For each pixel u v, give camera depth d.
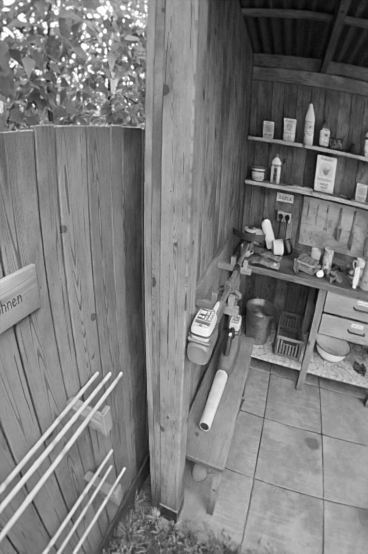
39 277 0.624
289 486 1.489
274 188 2.354
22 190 0.535
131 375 1.203
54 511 0.749
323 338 2.384
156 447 1.157
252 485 1.517
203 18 0.641
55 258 0.672
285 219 2.325
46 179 0.599
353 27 1.337
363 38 1.422
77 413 0.734
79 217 0.736
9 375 0.560
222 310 1.124
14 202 0.520
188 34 0.622
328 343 2.366
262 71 2.075
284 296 2.603
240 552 1.188
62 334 0.736
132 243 1.052
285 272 1.952
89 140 0.716
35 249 0.599
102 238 0.856
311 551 1.147
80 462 0.877
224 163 1.516
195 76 0.656
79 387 0.840
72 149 0.661
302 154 2.165
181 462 1.176
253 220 2.520
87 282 0.816
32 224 0.579
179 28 0.625
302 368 2.119
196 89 0.676
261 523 1.312
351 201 1.901
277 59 2.036
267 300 2.689
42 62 0.918
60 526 0.783
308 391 2.173
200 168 0.806
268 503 1.409
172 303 0.887
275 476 1.556
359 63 1.737
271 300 2.671
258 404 2.076
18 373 0.587
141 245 1.133
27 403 0.622
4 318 0.519
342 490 1.417
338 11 1.098
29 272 0.574
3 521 0.545
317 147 1.900
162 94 0.703
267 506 1.394
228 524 1.318
